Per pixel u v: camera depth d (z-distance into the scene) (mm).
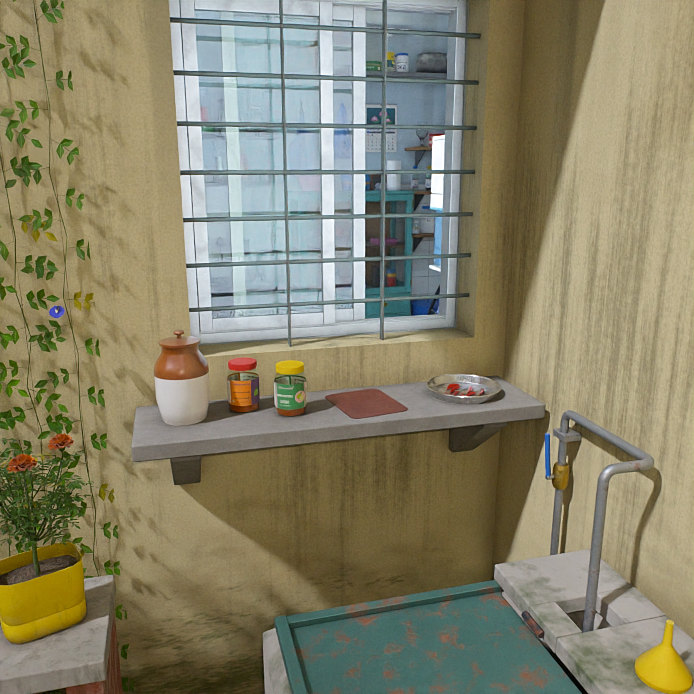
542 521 1815
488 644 1325
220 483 1825
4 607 1396
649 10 1291
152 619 1873
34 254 1562
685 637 1291
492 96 1757
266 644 1376
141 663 1898
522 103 1764
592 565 1333
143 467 1758
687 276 1244
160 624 1883
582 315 1572
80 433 1692
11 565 1493
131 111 1541
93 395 1678
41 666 1364
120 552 1799
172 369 1536
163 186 1599
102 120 1530
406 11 2398
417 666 1266
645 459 1312
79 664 1370
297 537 1929
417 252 5464
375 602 1432
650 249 1334
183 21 1564
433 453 1979
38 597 1419
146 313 1662
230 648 1962
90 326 1635
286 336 1917
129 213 1594
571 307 1613
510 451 1964
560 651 1282
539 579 1477
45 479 1435
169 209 1615
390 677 1239
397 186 4901
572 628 1318
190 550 1851
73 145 1527
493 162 1803
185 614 1896
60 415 1632
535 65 1691
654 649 1189
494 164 1805
